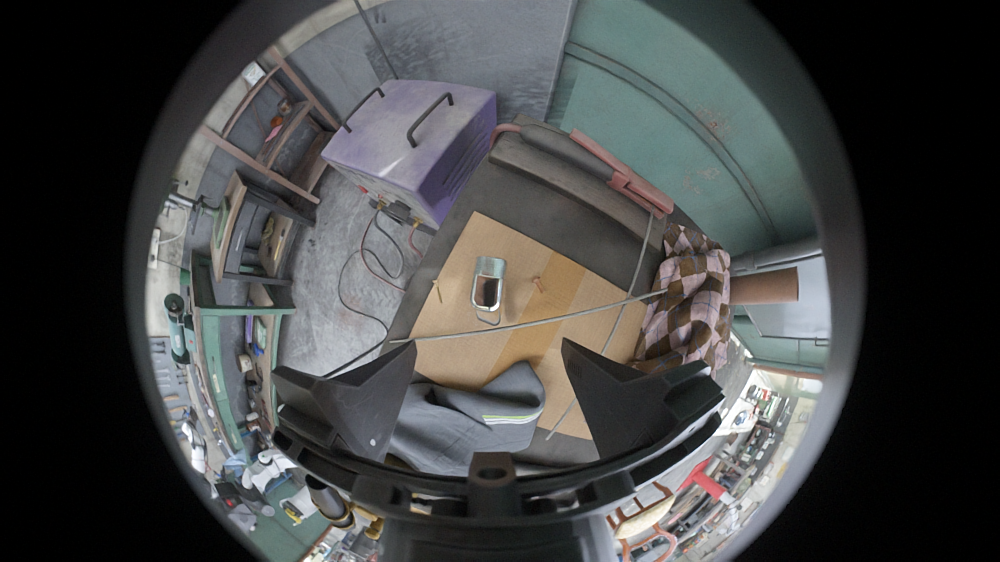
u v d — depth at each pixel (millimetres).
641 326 239
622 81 275
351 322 983
